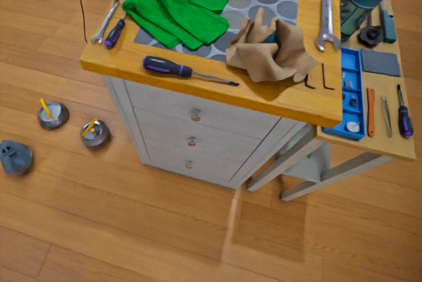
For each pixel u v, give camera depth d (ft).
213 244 3.925
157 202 4.228
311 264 3.776
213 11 2.033
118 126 4.881
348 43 2.457
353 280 3.672
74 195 4.295
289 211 4.130
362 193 4.240
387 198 4.196
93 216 4.137
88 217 4.131
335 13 2.031
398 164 4.459
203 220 4.089
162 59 1.709
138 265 3.807
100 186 4.361
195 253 3.871
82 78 5.408
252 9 2.058
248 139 2.434
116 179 4.414
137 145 3.634
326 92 1.689
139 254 3.875
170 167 4.186
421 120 4.849
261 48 1.561
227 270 3.760
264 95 1.684
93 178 4.426
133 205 4.211
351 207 4.141
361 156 2.357
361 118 2.030
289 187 4.308
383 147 1.963
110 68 1.821
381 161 2.169
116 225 4.071
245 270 3.756
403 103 2.104
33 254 3.890
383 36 2.458
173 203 4.218
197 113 2.190
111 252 3.892
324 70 1.772
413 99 5.067
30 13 6.346
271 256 3.835
